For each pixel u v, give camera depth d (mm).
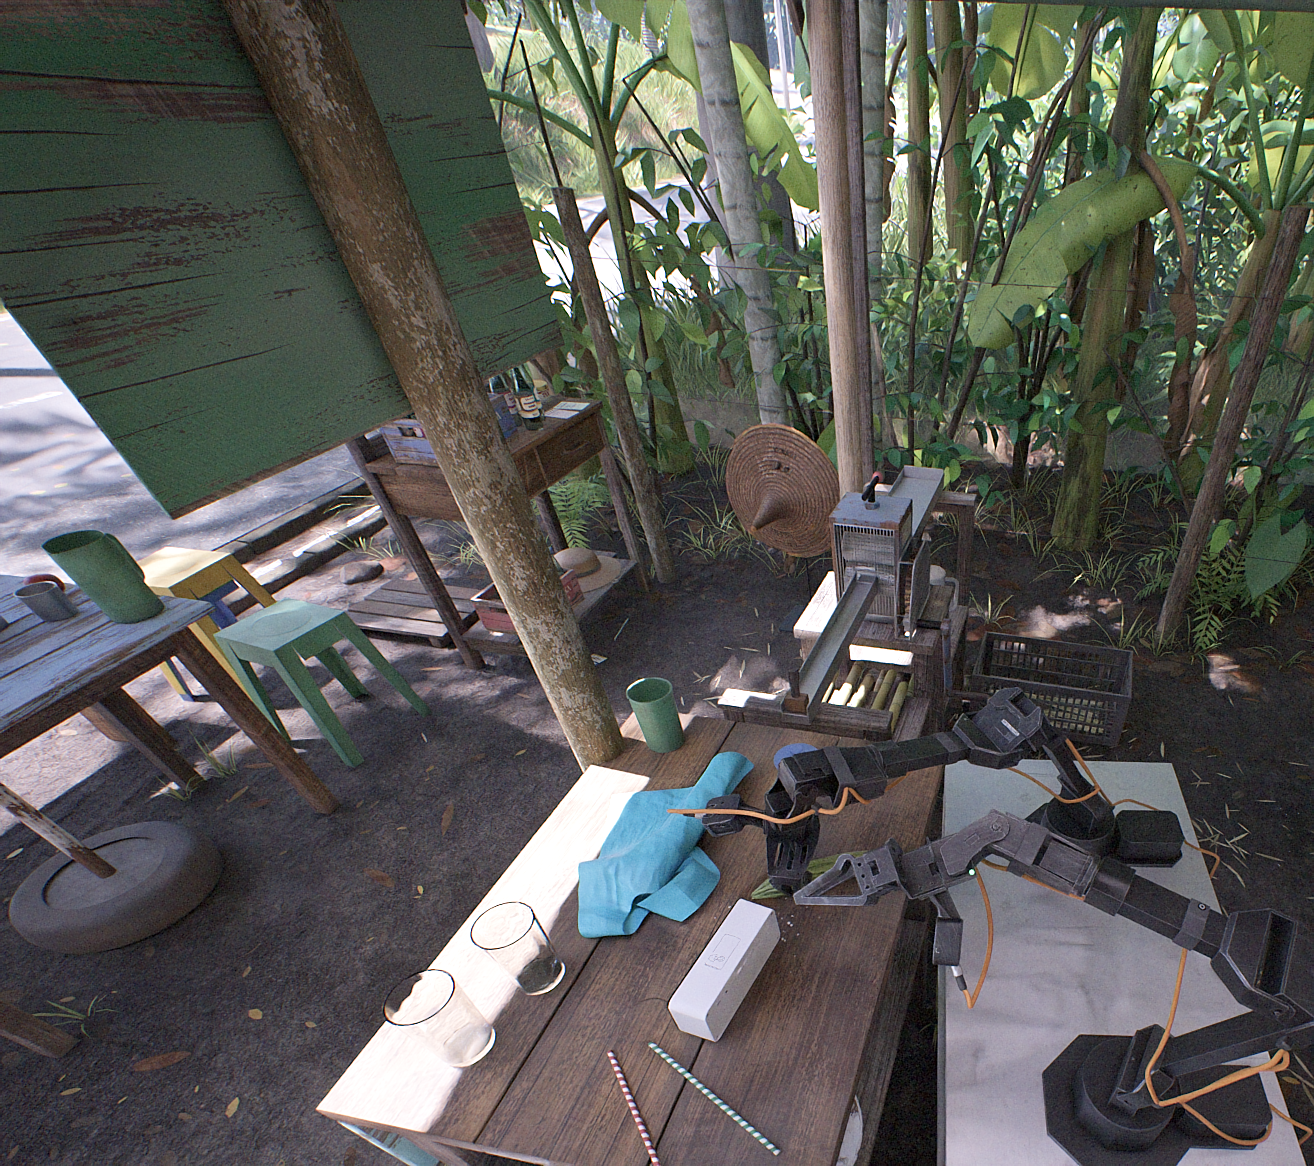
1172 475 3149
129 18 528
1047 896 1234
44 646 1641
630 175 14182
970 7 4059
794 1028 850
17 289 495
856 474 2275
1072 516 3437
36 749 2407
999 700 986
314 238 676
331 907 2014
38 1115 1598
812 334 3514
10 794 1712
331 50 591
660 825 1047
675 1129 765
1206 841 2302
